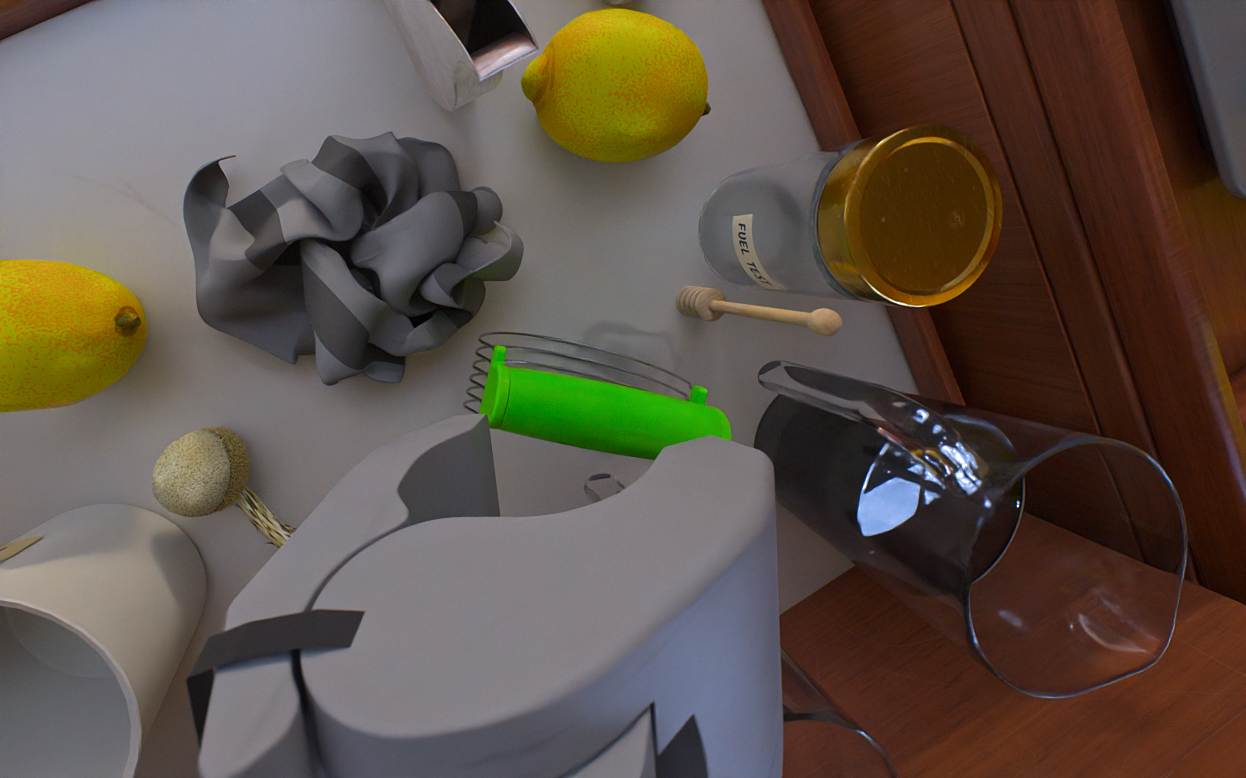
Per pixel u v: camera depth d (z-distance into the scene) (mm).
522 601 74
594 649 64
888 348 334
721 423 219
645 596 72
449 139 279
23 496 259
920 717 254
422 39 217
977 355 322
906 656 280
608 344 303
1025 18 220
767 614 94
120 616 203
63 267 214
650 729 67
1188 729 209
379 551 89
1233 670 218
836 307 326
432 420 290
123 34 250
